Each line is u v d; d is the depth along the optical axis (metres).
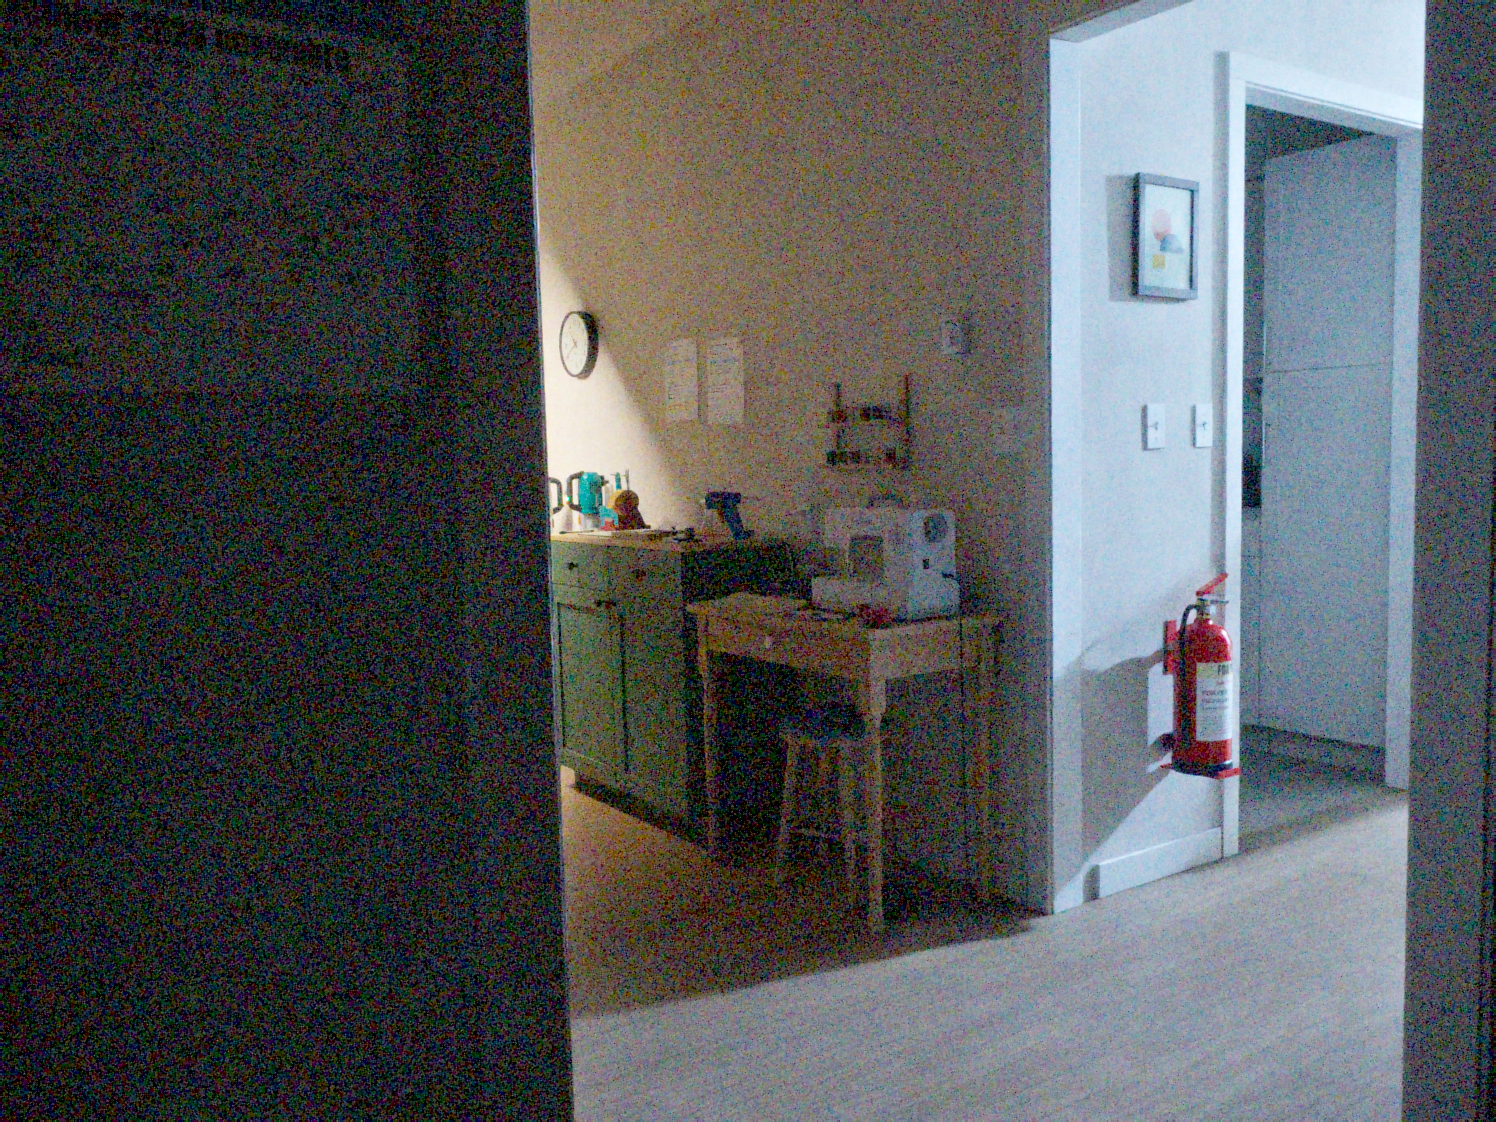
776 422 3.896
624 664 3.971
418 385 0.880
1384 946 2.834
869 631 2.877
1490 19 1.734
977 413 3.175
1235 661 3.444
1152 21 3.115
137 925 0.802
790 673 3.872
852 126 3.496
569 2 3.945
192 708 0.814
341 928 0.878
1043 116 2.911
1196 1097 2.200
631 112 4.492
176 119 0.784
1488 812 1.820
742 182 3.954
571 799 4.251
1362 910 3.055
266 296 0.819
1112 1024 2.487
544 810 0.946
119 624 0.786
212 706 0.820
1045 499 2.991
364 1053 0.892
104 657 0.783
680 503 4.407
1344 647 4.305
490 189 0.893
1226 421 3.361
